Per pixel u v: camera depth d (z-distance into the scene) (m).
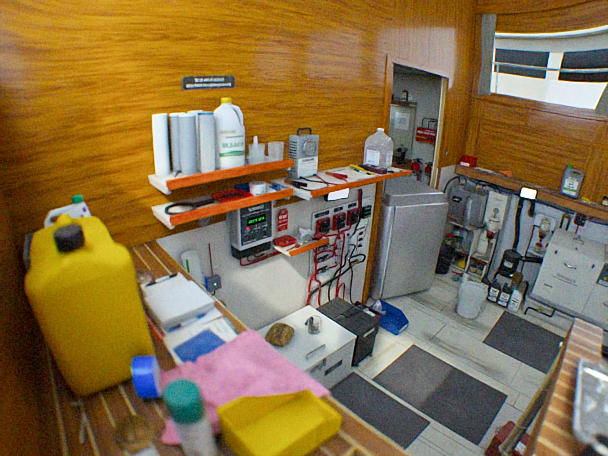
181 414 0.458
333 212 2.190
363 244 2.557
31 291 0.500
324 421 0.566
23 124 0.892
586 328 0.893
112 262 0.606
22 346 0.637
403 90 3.689
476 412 1.773
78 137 1.052
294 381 0.682
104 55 1.003
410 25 2.123
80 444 0.522
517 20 2.533
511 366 2.118
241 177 1.642
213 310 0.999
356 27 1.793
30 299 0.505
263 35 1.430
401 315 2.630
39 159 0.970
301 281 2.220
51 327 0.534
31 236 0.991
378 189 2.457
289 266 2.093
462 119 3.156
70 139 1.032
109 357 0.645
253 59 1.448
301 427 0.635
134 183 1.282
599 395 0.653
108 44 0.995
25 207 0.981
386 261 2.776
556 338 2.346
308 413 0.670
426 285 3.049
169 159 1.356
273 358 0.805
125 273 0.628
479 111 3.164
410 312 2.791
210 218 1.581
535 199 2.951
